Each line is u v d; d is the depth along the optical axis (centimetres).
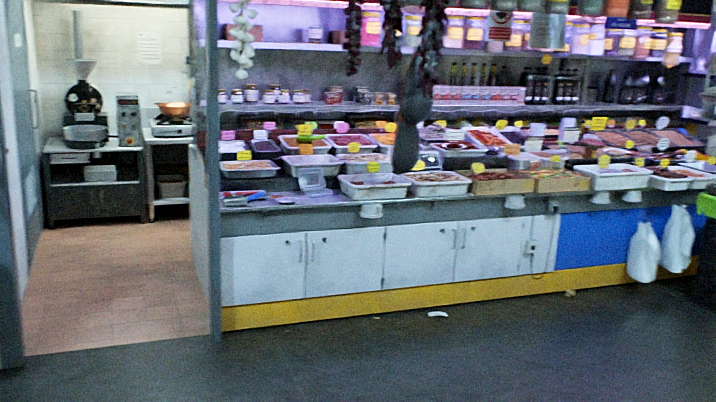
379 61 507.9
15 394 316.6
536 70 560.3
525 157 474.2
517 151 479.1
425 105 358.1
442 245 424.3
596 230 469.8
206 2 334.1
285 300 396.6
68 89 601.5
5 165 322.7
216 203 355.7
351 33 319.3
